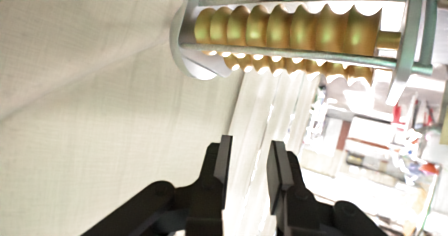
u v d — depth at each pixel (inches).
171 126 19.58
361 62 6.77
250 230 37.01
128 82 16.48
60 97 13.23
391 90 7.69
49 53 10.48
